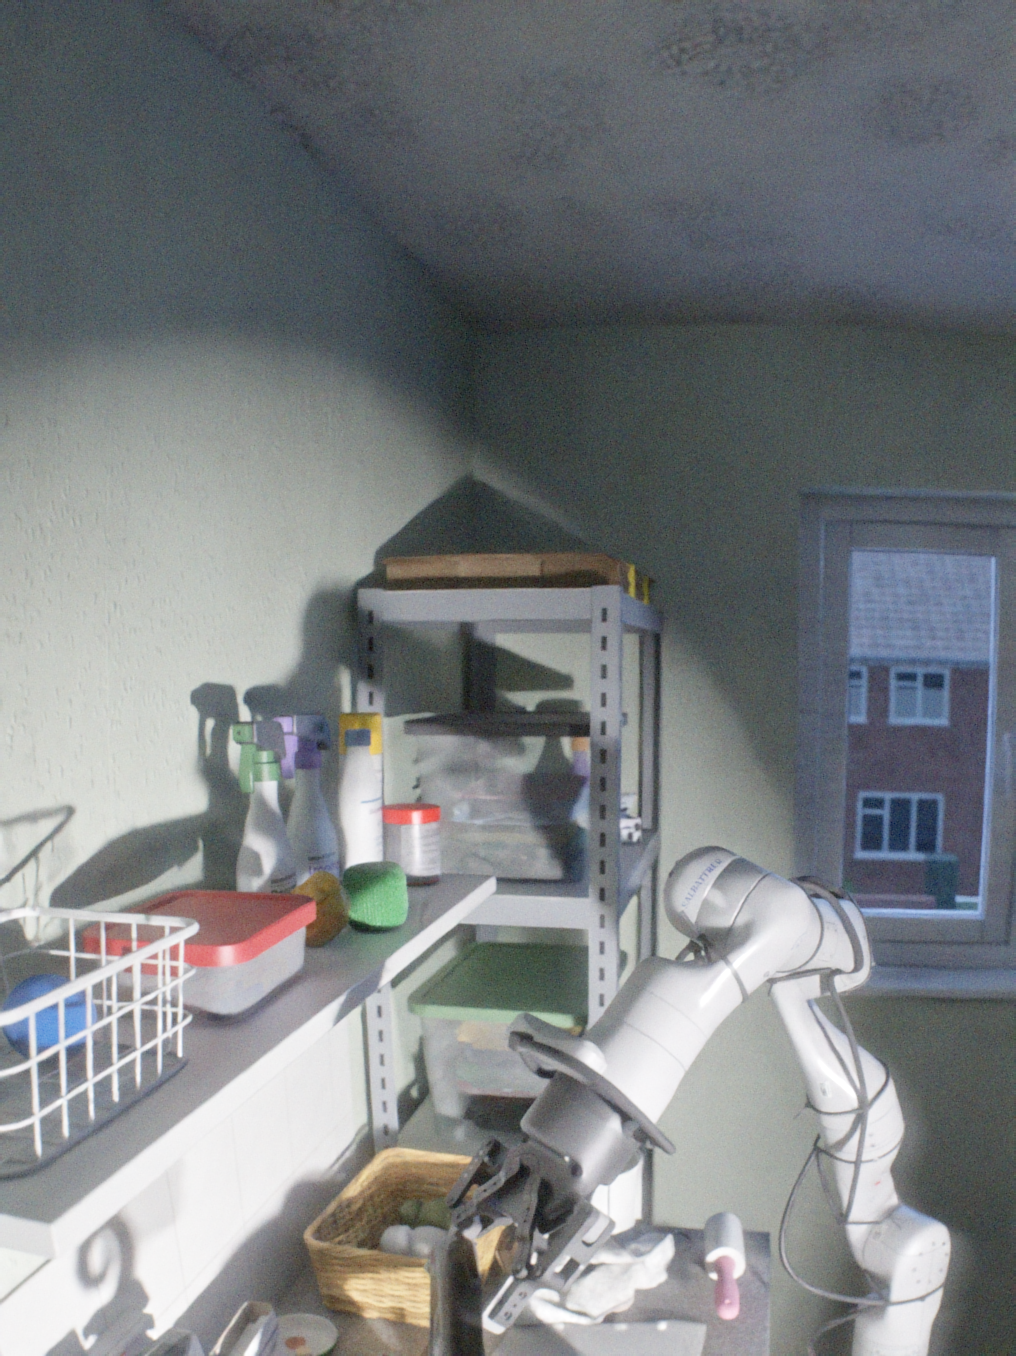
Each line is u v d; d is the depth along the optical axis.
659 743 2.122
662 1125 2.261
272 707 1.275
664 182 1.357
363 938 1.081
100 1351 0.848
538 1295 1.275
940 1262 1.172
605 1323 1.263
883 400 1.998
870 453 2.016
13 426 0.750
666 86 1.083
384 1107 1.590
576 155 1.272
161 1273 0.992
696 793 2.154
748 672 2.107
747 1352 1.199
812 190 1.363
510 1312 0.646
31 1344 0.769
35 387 0.771
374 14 0.909
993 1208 2.197
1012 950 2.230
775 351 2.010
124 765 0.956
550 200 1.422
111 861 0.938
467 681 2.153
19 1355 0.751
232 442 1.124
